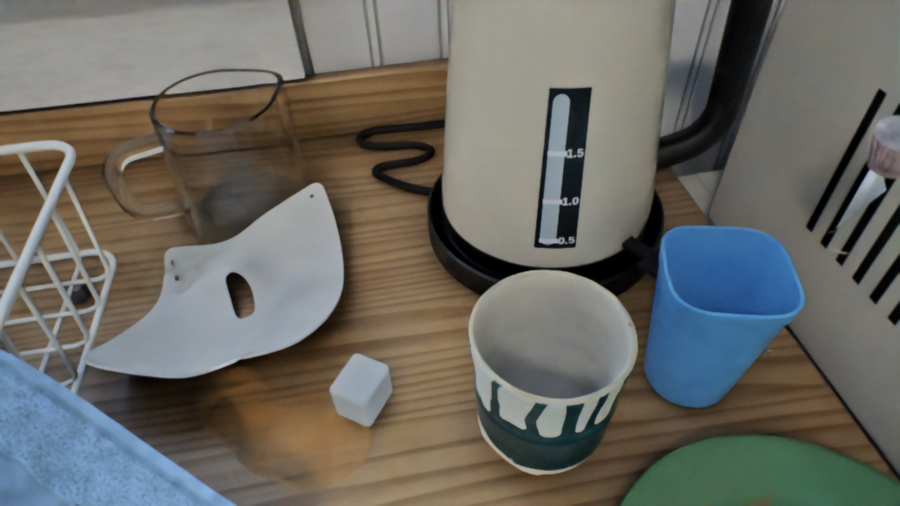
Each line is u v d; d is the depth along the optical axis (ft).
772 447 1.094
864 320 1.248
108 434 0.948
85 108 1.743
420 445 1.185
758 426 1.187
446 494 1.116
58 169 1.862
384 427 1.216
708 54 2.027
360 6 1.723
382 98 1.872
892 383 1.204
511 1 1.032
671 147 1.469
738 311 1.191
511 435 0.988
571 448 0.990
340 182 1.773
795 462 1.078
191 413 1.257
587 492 1.109
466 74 1.185
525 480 1.129
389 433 1.206
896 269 1.151
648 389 1.252
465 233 1.415
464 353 1.332
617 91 1.106
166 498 0.912
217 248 1.495
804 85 1.316
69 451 0.911
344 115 1.891
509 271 1.392
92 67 1.662
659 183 1.710
